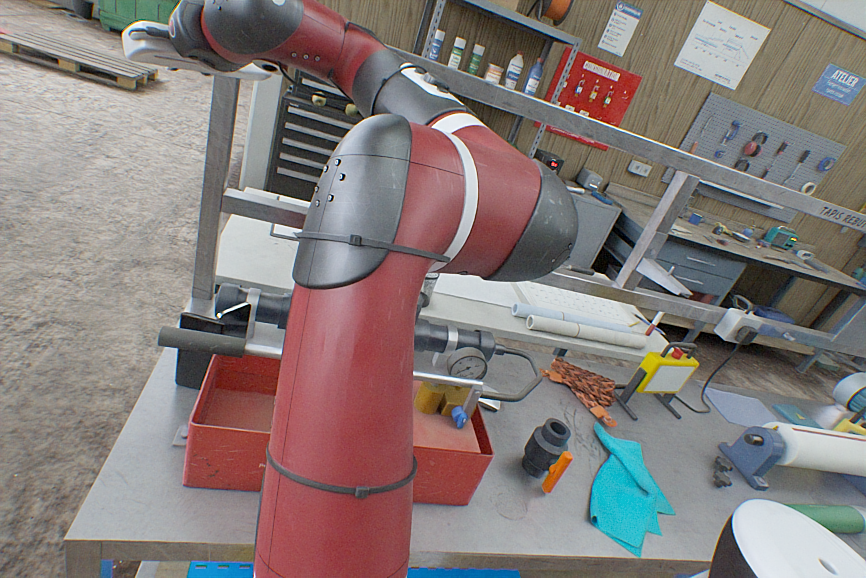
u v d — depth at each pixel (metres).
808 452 1.105
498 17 3.074
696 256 3.425
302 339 0.288
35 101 3.981
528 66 3.282
